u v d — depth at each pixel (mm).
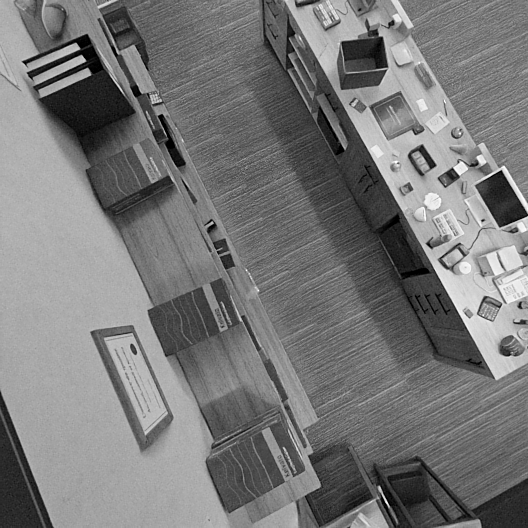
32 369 726
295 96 3580
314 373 3249
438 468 3149
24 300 802
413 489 2894
